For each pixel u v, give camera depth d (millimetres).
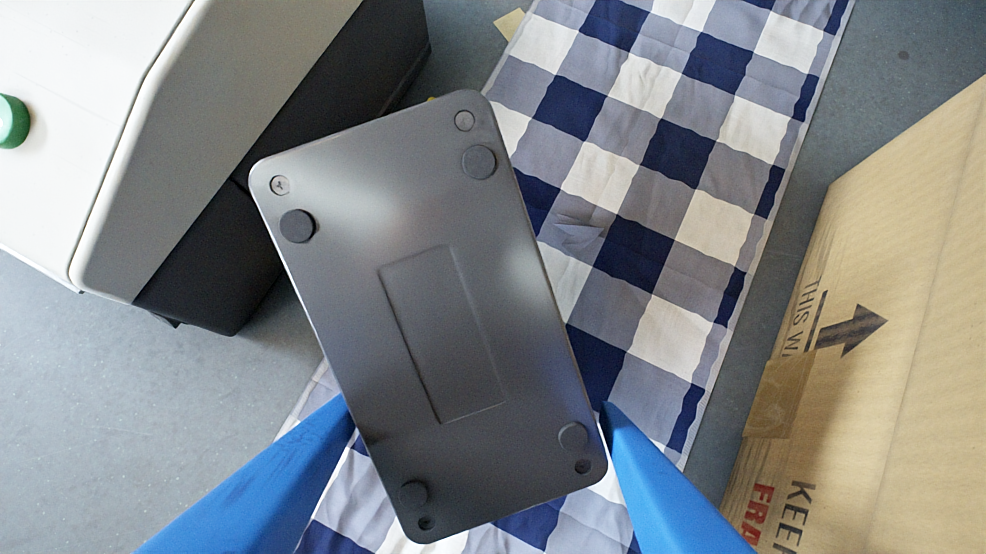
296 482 129
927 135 254
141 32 182
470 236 156
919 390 180
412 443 168
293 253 153
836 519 194
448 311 161
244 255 273
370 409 165
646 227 330
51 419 295
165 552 102
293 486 127
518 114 354
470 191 153
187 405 298
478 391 167
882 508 174
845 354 235
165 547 103
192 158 210
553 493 176
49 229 188
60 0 186
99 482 286
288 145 263
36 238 189
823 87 363
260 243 281
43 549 276
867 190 286
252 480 127
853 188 303
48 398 299
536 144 347
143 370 303
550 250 325
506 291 161
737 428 297
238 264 272
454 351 163
